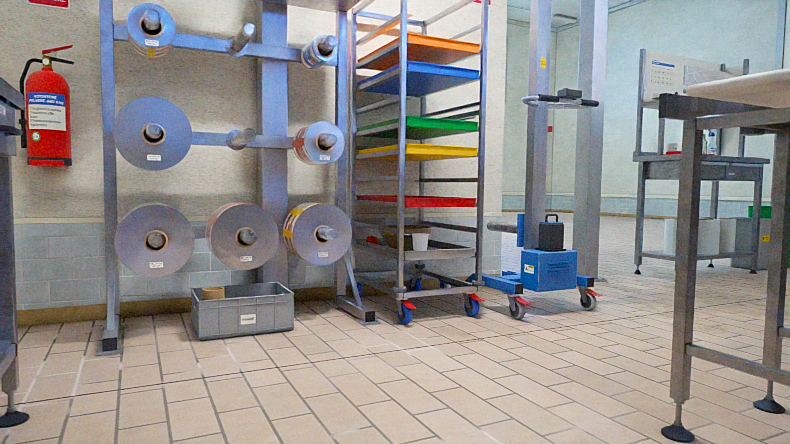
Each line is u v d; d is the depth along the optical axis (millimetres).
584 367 1913
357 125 3013
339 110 2744
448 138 3288
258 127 2711
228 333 2207
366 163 3053
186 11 2578
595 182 3672
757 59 9780
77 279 2443
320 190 2941
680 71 4157
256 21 2728
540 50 2730
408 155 2585
